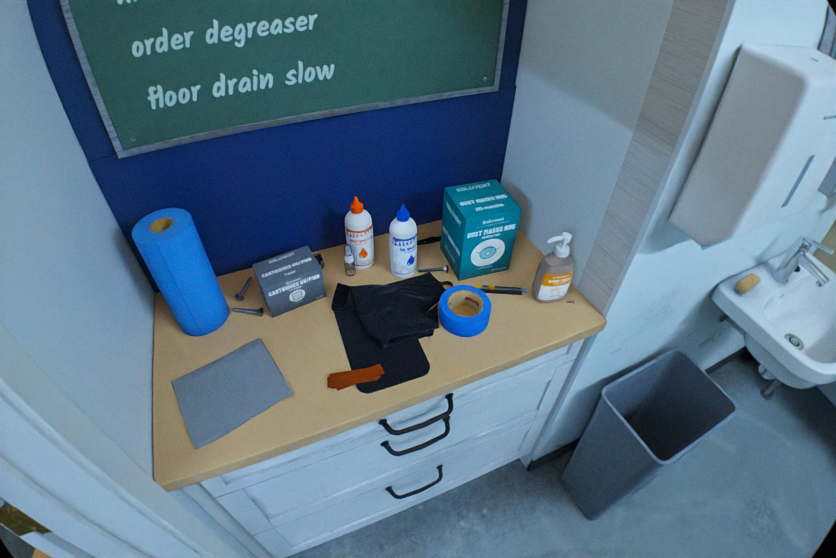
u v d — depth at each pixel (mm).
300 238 1085
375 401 809
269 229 1031
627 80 743
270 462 838
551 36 891
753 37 579
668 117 685
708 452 1612
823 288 1194
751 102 582
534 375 1059
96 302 673
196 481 711
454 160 1123
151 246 740
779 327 1199
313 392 822
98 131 743
